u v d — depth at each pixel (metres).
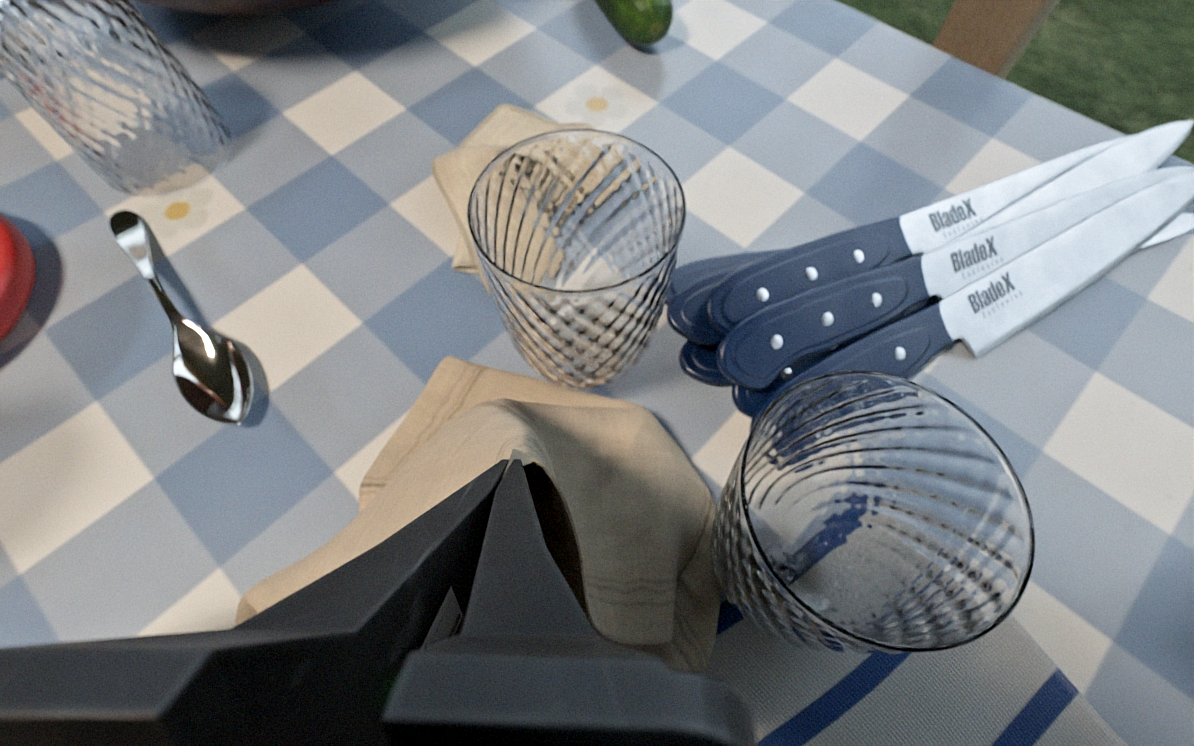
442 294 0.323
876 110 0.388
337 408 0.292
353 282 0.327
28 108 0.391
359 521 0.200
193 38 0.425
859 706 0.232
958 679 0.236
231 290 0.325
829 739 0.227
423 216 0.348
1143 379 0.297
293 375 0.301
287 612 0.074
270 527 0.266
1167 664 0.239
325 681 0.065
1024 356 0.303
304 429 0.287
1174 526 0.264
